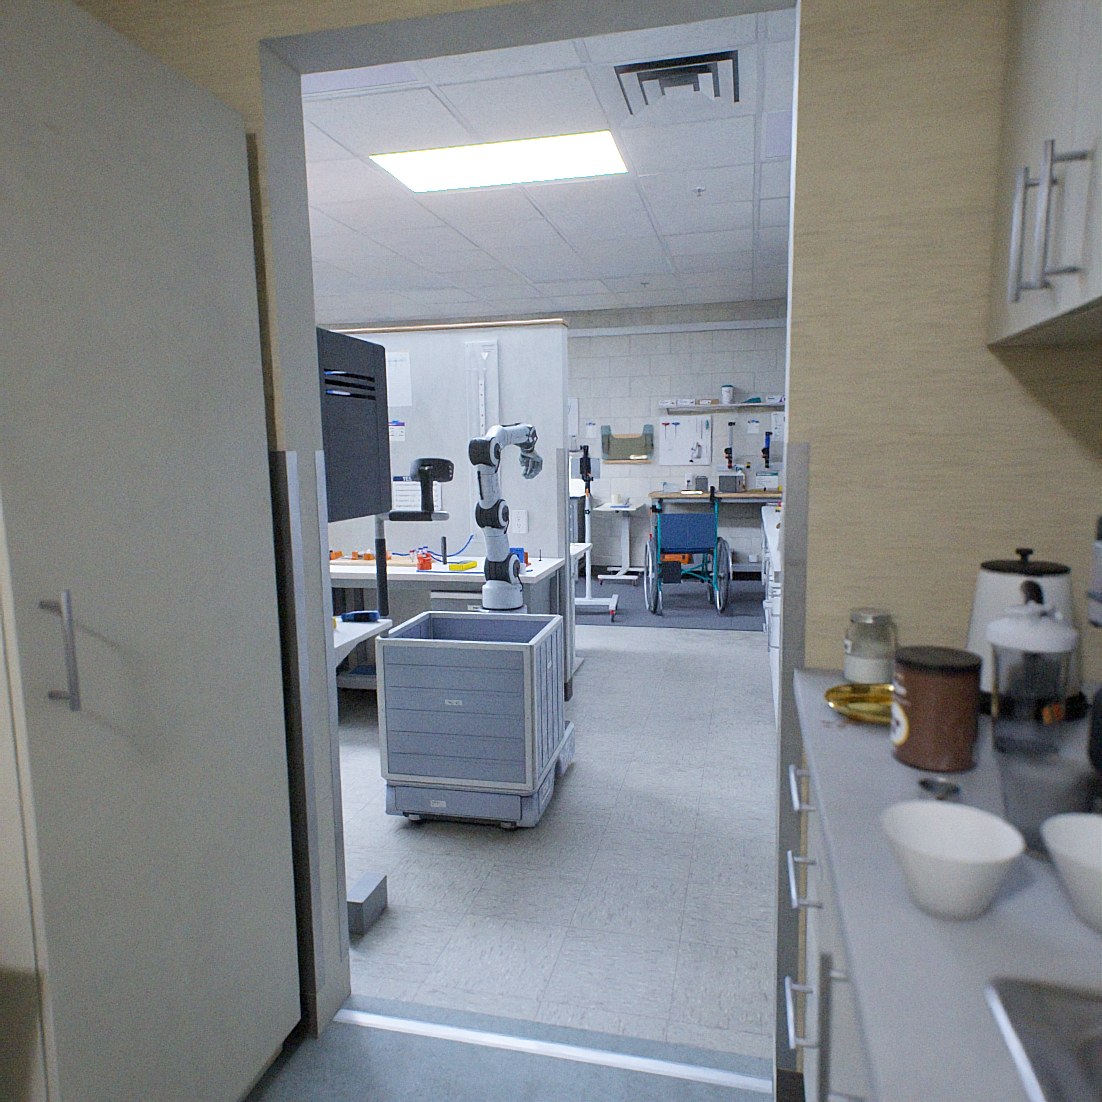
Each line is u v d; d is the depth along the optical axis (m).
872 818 0.882
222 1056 1.518
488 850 2.669
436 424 4.190
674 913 2.295
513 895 2.399
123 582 1.253
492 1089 1.683
